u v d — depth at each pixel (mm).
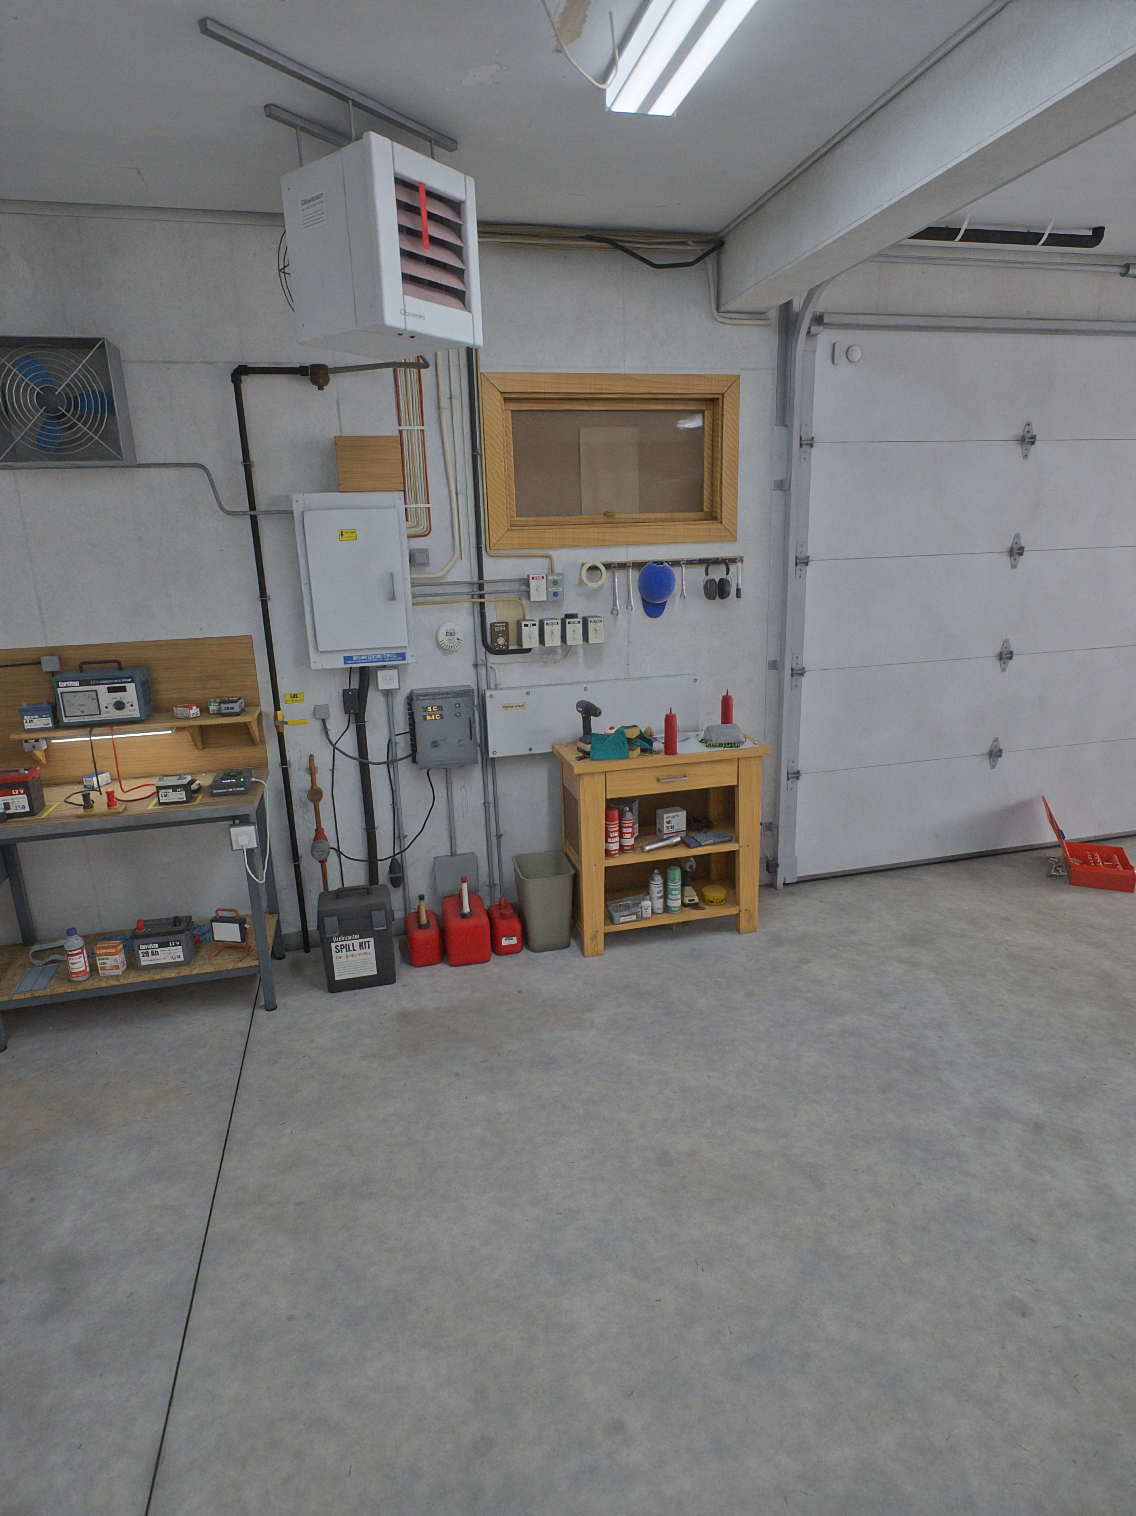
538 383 3520
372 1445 1753
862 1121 2651
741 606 4007
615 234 3415
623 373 3595
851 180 2632
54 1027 3321
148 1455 1748
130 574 3343
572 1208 2349
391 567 3463
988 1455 1695
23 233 2994
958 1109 2690
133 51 2092
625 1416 1793
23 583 3261
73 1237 2307
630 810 3801
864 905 4141
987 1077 2839
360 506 3394
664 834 3837
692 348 3657
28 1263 2228
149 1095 2892
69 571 3289
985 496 4116
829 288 3737
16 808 3031
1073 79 1833
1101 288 4054
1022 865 4552
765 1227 2264
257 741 3553
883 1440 1730
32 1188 2489
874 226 2636
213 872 3711
